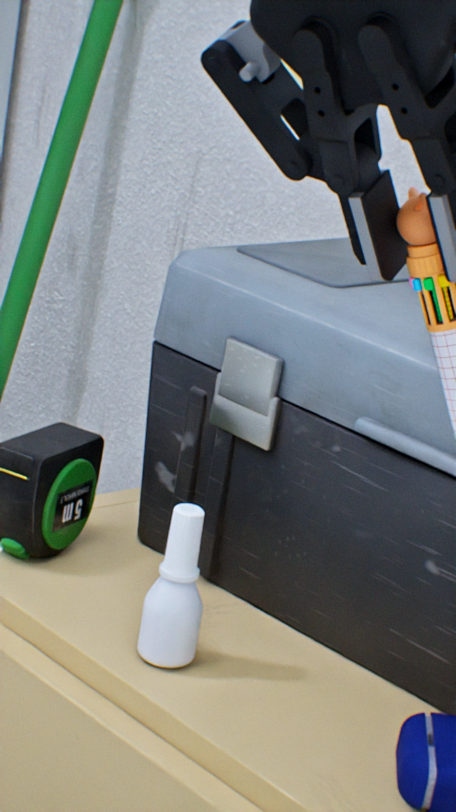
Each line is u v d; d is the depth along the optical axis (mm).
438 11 580
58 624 923
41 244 1448
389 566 905
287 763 823
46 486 967
